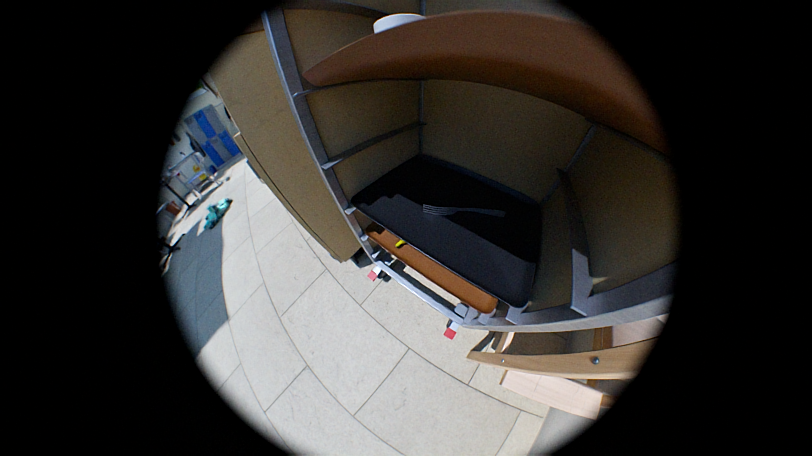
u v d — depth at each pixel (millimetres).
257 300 523
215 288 487
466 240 269
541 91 88
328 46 115
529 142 262
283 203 286
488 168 375
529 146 268
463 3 116
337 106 192
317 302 578
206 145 1551
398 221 297
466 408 321
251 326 428
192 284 433
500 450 178
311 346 446
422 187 369
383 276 657
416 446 223
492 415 288
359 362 435
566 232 181
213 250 667
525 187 339
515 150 296
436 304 477
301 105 139
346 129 233
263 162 200
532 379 217
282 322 485
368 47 60
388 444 223
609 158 112
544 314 130
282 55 79
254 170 195
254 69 97
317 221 394
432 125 383
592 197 139
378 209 318
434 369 432
